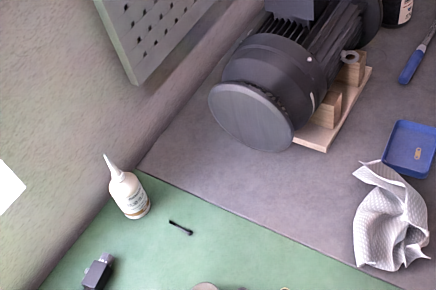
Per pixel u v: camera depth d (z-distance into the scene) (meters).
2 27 0.691
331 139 0.980
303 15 0.864
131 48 0.908
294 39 0.876
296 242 0.872
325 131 0.992
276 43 0.850
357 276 0.811
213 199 0.965
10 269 0.863
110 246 0.943
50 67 0.789
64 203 0.927
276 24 0.906
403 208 0.842
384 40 1.155
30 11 0.722
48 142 0.840
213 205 0.956
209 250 0.896
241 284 0.842
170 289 0.863
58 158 0.874
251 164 1.001
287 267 0.845
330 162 0.966
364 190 0.911
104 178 1.007
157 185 1.015
